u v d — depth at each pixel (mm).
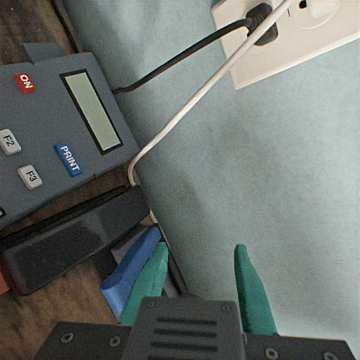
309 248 247
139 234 275
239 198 271
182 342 66
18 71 194
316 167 212
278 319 312
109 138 242
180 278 293
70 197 252
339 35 165
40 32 251
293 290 280
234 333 68
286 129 213
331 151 200
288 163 224
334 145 197
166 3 228
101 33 286
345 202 210
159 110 284
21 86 191
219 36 158
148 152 322
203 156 275
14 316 204
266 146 230
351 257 227
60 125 213
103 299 265
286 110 207
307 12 168
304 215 236
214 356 62
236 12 194
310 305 275
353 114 182
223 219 296
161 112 283
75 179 218
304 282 267
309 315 281
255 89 214
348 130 188
